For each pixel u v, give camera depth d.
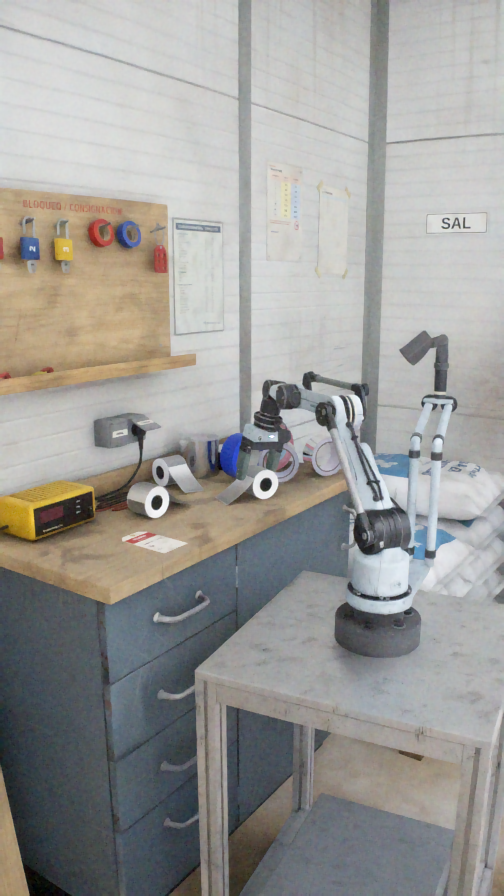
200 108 1.929
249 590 1.694
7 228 1.464
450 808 2.012
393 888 1.428
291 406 1.635
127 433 1.805
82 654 1.368
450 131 2.588
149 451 1.967
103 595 1.285
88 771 1.440
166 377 1.979
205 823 1.329
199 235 2.001
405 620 1.337
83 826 1.495
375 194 2.797
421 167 2.676
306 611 1.479
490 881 1.605
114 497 1.799
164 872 1.573
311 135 2.392
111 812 1.428
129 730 1.408
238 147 2.087
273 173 2.244
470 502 2.360
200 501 1.769
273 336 2.377
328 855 1.519
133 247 1.727
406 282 2.805
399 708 1.140
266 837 1.910
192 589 1.513
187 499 1.784
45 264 1.556
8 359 1.515
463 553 2.318
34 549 1.452
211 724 1.268
